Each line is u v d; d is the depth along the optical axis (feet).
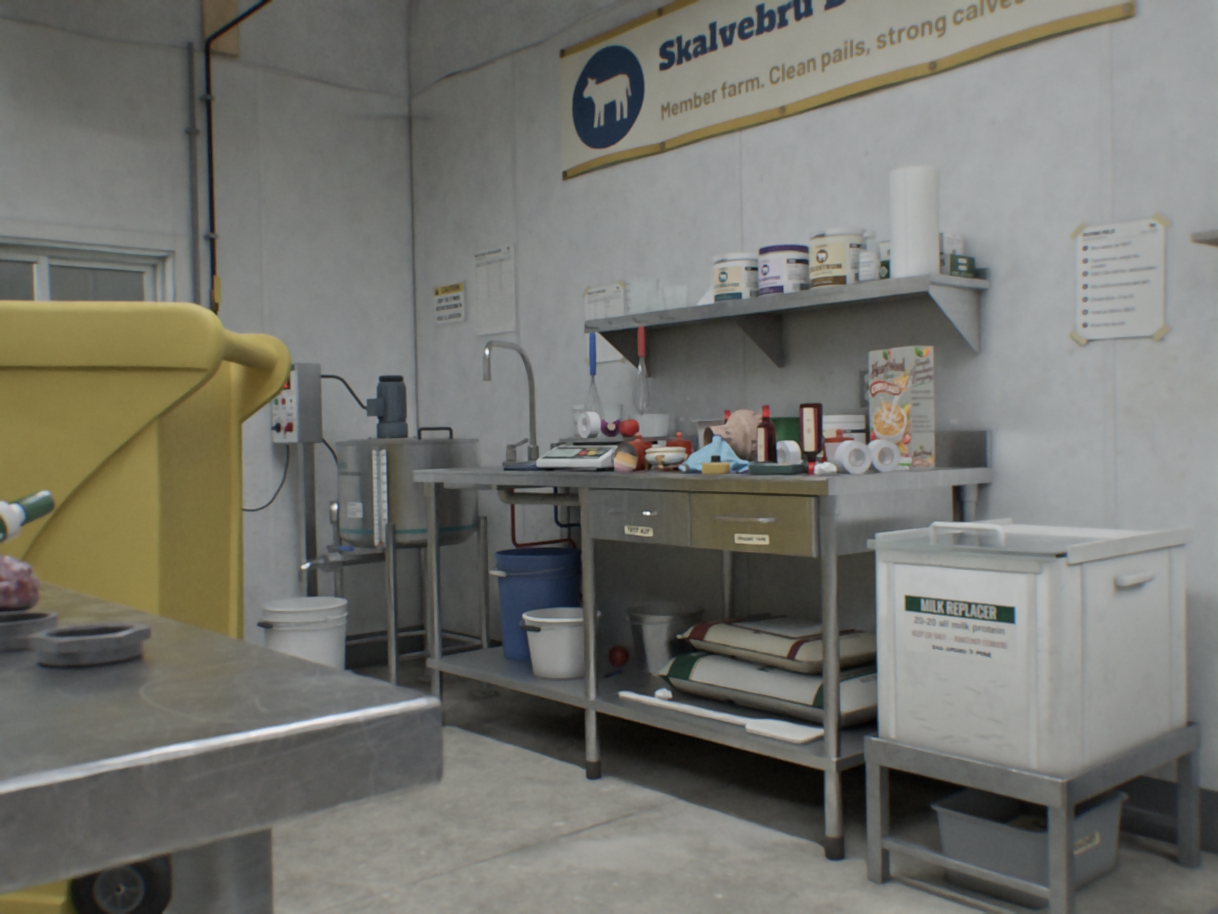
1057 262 9.648
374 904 8.207
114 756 1.332
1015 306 9.948
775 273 11.014
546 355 14.936
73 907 7.873
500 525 15.823
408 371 17.264
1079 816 8.102
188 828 1.368
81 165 14.224
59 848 1.274
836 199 11.356
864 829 9.535
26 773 1.270
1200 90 8.744
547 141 14.788
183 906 1.576
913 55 10.594
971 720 7.806
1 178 13.638
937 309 10.531
